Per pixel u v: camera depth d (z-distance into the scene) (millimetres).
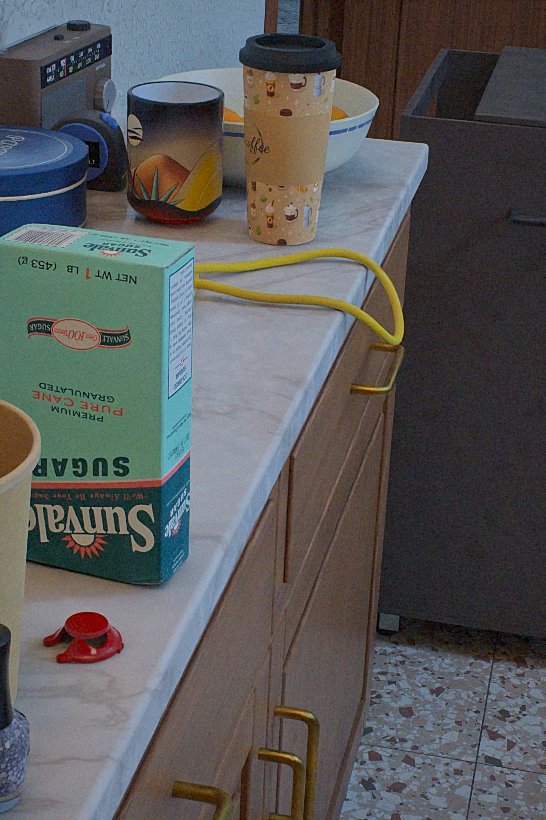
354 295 1225
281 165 1279
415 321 2050
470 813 1935
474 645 2276
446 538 2168
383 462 1715
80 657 746
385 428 1698
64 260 748
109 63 1577
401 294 1626
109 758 682
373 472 1637
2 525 651
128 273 739
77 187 1298
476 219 1978
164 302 741
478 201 1968
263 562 1023
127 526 797
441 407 2091
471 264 2003
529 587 2170
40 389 780
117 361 758
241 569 953
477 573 2179
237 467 939
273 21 2815
